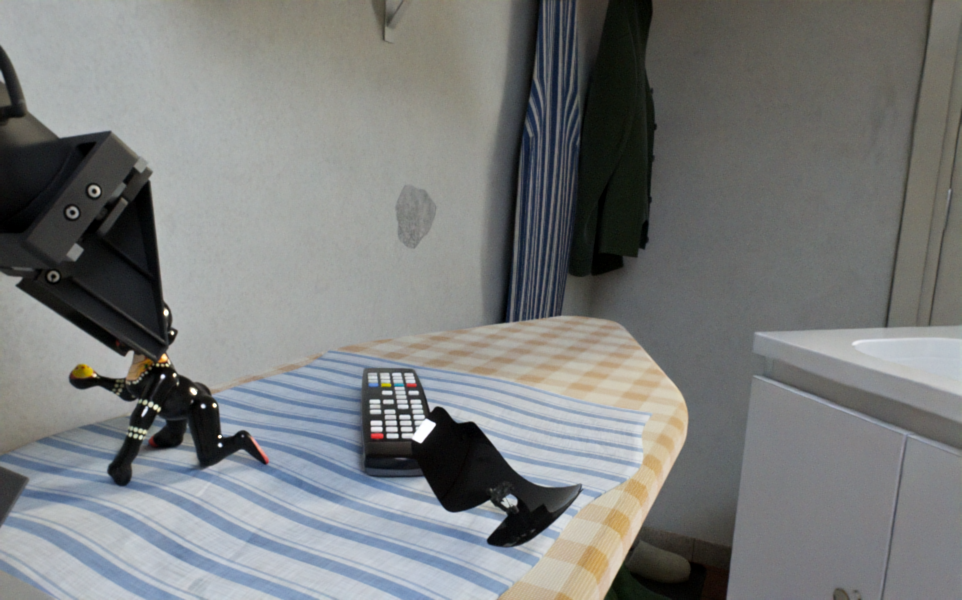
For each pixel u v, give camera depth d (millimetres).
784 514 1043
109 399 670
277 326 874
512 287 1446
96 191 358
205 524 380
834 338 1081
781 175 1934
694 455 2116
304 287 913
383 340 823
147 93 670
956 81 1742
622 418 588
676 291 2082
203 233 751
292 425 533
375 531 383
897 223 1838
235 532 374
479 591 331
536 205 1525
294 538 371
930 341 1129
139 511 390
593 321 1008
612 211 1815
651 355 2133
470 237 1346
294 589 326
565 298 1936
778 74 1908
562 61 1510
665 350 2115
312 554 356
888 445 886
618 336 917
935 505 830
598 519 413
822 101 1874
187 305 742
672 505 2160
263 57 802
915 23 1772
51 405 618
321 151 914
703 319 2060
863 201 1863
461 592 329
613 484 457
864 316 1893
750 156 1960
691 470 2125
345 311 1002
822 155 1889
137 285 412
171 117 698
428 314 1228
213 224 762
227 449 451
